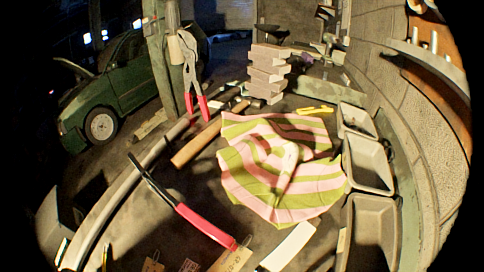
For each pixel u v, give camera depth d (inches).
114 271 3.60
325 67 32.57
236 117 15.49
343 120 15.42
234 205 8.88
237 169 10.49
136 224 7.07
